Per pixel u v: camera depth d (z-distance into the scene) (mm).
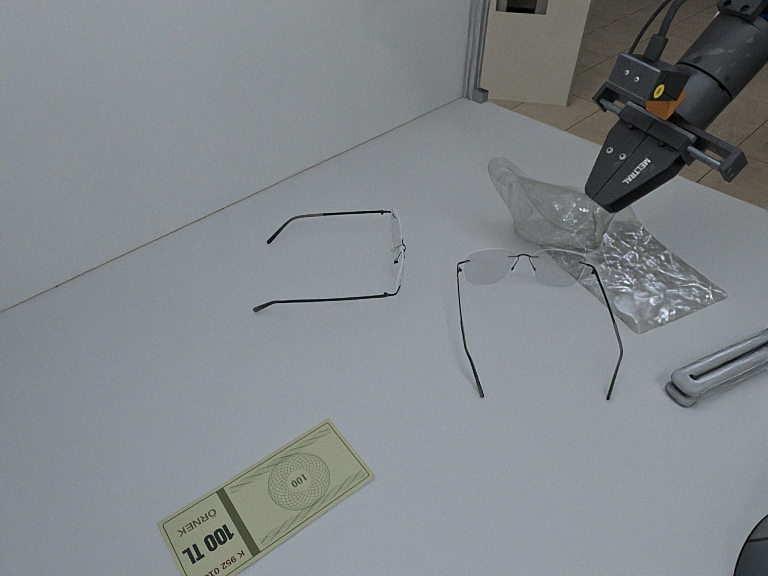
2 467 433
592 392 490
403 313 559
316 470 432
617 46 3279
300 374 502
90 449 445
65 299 571
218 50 585
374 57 748
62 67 489
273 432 458
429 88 862
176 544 390
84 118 523
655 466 438
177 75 567
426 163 774
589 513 410
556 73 2592
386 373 503
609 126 2535
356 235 653
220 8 564
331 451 444
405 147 807
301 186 729
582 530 400
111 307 563
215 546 390
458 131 844
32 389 488
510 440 454
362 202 703
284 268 609
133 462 437
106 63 513
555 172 759
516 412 474
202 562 381
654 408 478
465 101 922
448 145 812
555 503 415
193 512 407
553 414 473
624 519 407
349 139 791
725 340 536
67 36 480
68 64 491
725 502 417
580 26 2439
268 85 650
